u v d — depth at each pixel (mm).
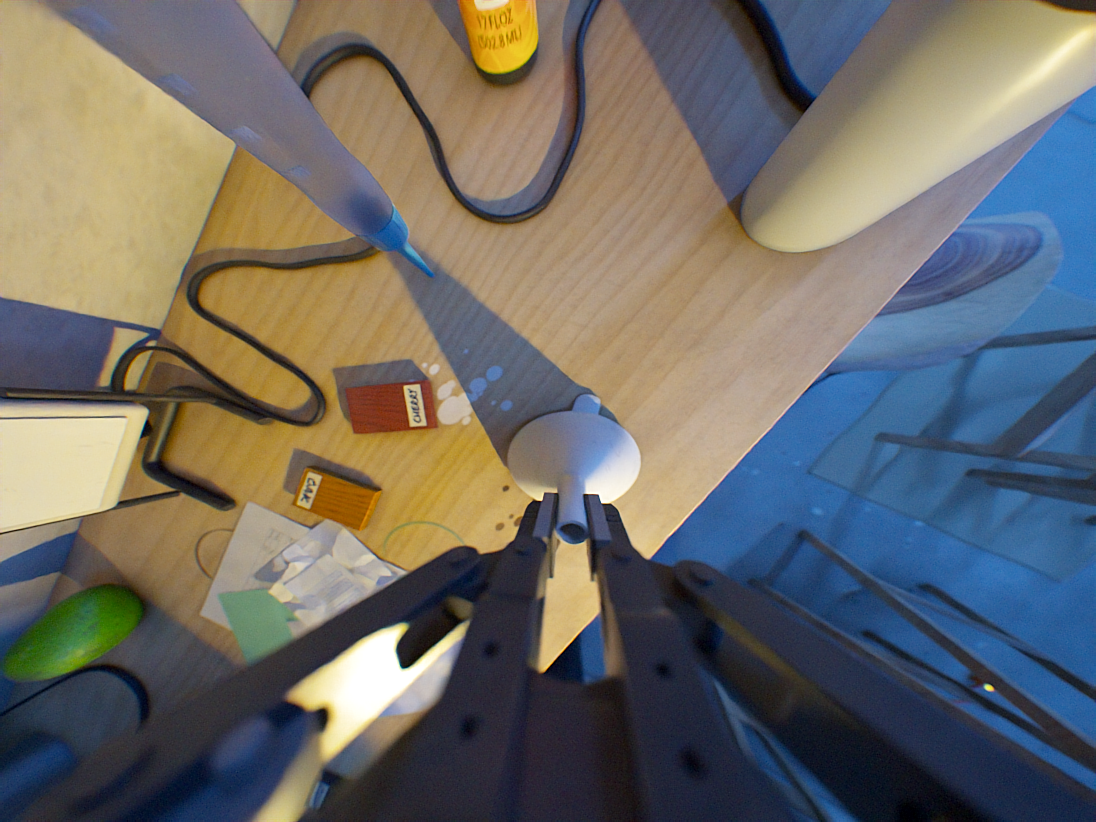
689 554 1082
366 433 220
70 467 175
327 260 213
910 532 961
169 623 287
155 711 305
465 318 207
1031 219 481
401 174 203
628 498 203
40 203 173
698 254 180
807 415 971
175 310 246
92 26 63
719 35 166
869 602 1003
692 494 196
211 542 267
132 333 239
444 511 226
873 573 991
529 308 199
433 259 206
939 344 552
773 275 175
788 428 984
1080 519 885
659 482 198
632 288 188
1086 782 959
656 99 174
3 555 260
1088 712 937
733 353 182
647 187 180
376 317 218
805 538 982
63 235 186
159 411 245
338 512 232
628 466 176
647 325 189
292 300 227
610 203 184
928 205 159
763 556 1042
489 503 220
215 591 272
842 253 168
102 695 316
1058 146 803
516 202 193
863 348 582
